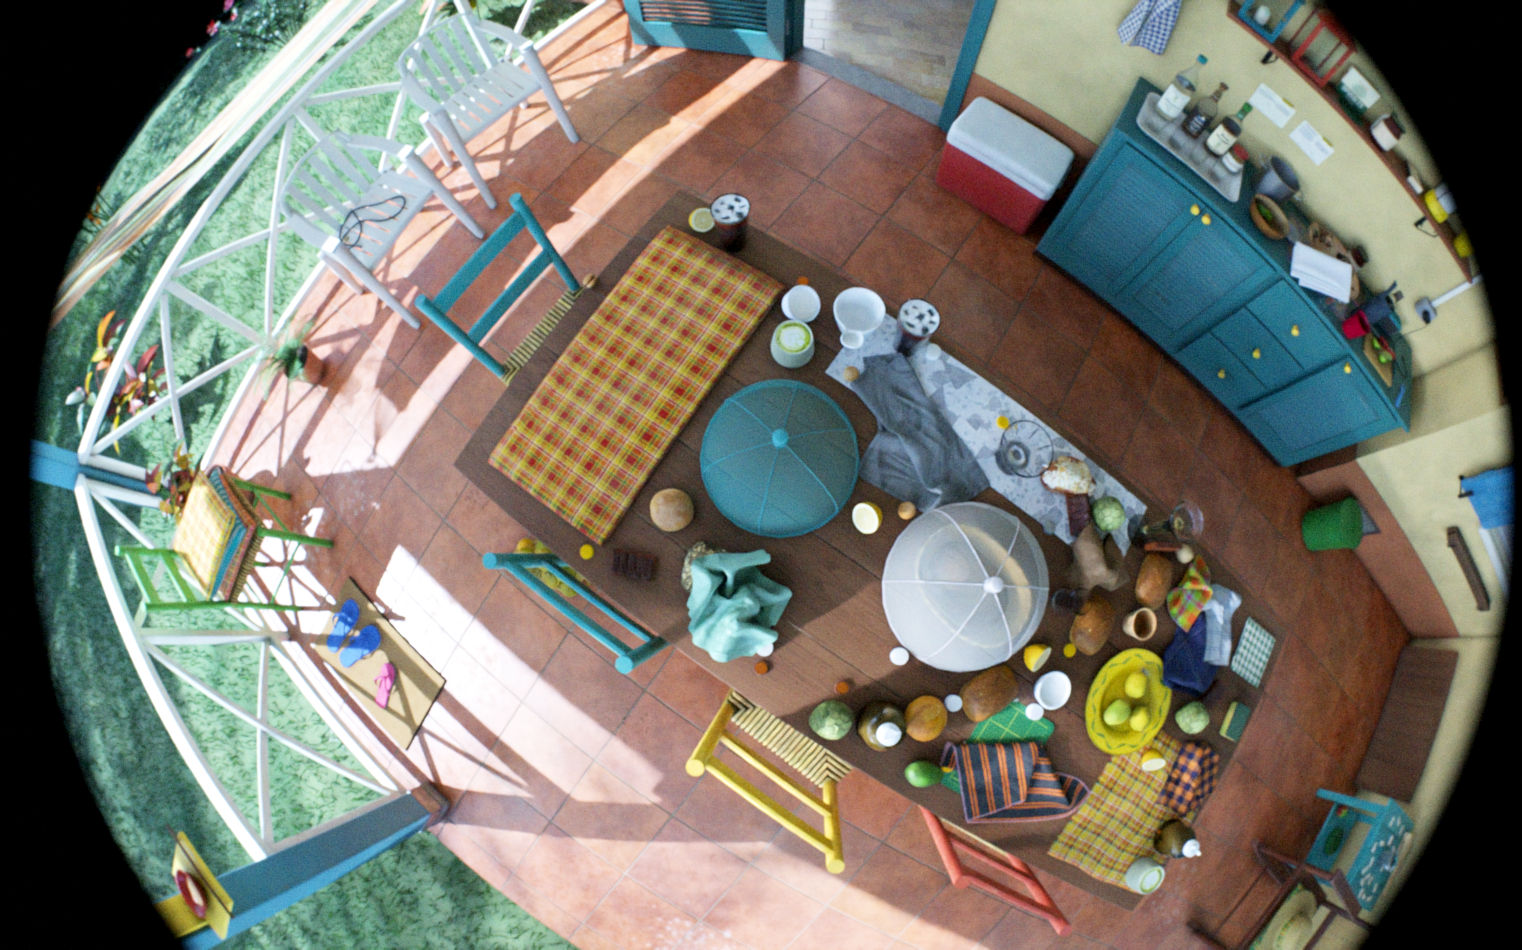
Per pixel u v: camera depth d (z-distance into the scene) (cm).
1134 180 145.4
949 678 118.1
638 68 238.2
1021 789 112.4
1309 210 126.0
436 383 209.7
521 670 191.3
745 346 130.6
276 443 207.0
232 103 114.1
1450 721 125.1
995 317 211.9
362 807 144.6
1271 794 175.2
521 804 182.6
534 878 177.2
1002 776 113.2
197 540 136.5
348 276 201.3
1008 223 216.4
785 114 230.2
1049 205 222.0
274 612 193.8
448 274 218.4
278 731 139.6
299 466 205.0
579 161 227.1
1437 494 122.8
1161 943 165.0
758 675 118.8
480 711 188.5
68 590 193.3
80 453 111.0
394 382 210.2
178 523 155.2
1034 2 137.6
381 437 206.3
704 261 131.3
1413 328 115.0
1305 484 197.5
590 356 128.5
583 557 123.0
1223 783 178.2
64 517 199.9
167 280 125.2
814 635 120.0
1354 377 127.1
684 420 126.5
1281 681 184.8
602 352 128.6
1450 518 120.7
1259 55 93.9
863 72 236.0
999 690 113.3
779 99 232.1
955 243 217.6
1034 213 201.1
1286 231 121.3
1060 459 120.0
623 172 225.1
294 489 203.2
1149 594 117.4
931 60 238.6
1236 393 187.0
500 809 182.0
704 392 127.5
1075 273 207.6
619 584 122.1
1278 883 162.5
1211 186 128.9
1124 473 201.4
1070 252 196.7
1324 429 157.0
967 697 114.9
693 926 174.7
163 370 185.8
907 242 217.5
